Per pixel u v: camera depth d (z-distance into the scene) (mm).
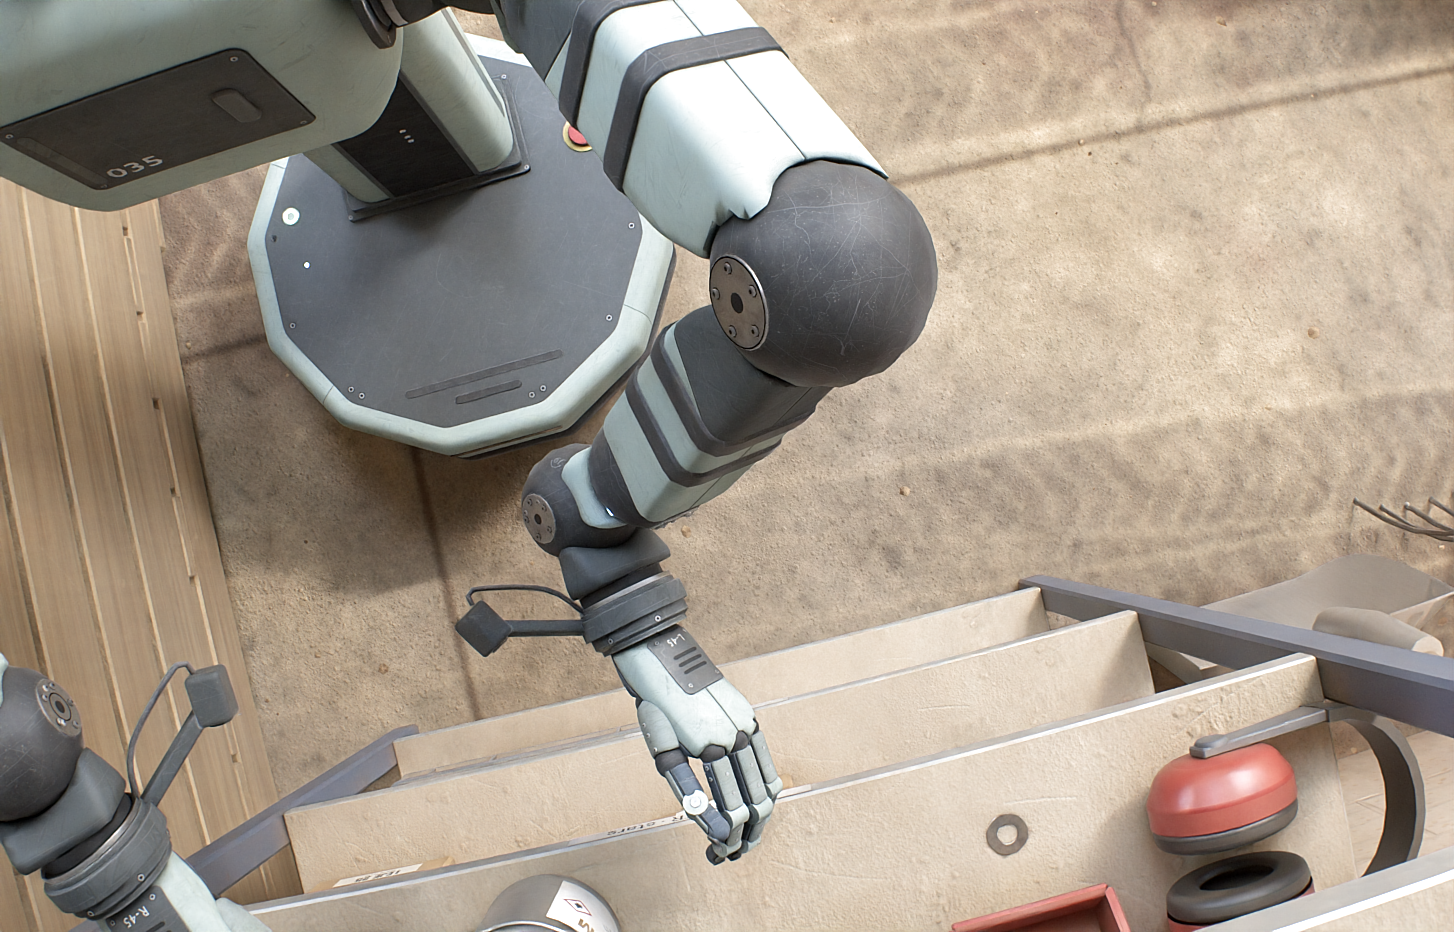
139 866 541
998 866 804
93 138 650
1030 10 1799
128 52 589
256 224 1538
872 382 1772
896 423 1770
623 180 556
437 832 1198
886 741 1204
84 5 570
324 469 1765
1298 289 1780
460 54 1220
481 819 1199
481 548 1760
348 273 1531
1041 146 1789
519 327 1528
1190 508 1765
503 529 1761
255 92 662
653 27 528
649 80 514
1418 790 783
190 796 1471
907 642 1616
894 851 804
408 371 1526
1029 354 1775
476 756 1607
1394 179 1789
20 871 529
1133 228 1784
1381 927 408
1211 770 743
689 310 1777
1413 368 1775
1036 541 1762
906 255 487
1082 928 798
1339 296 1780
